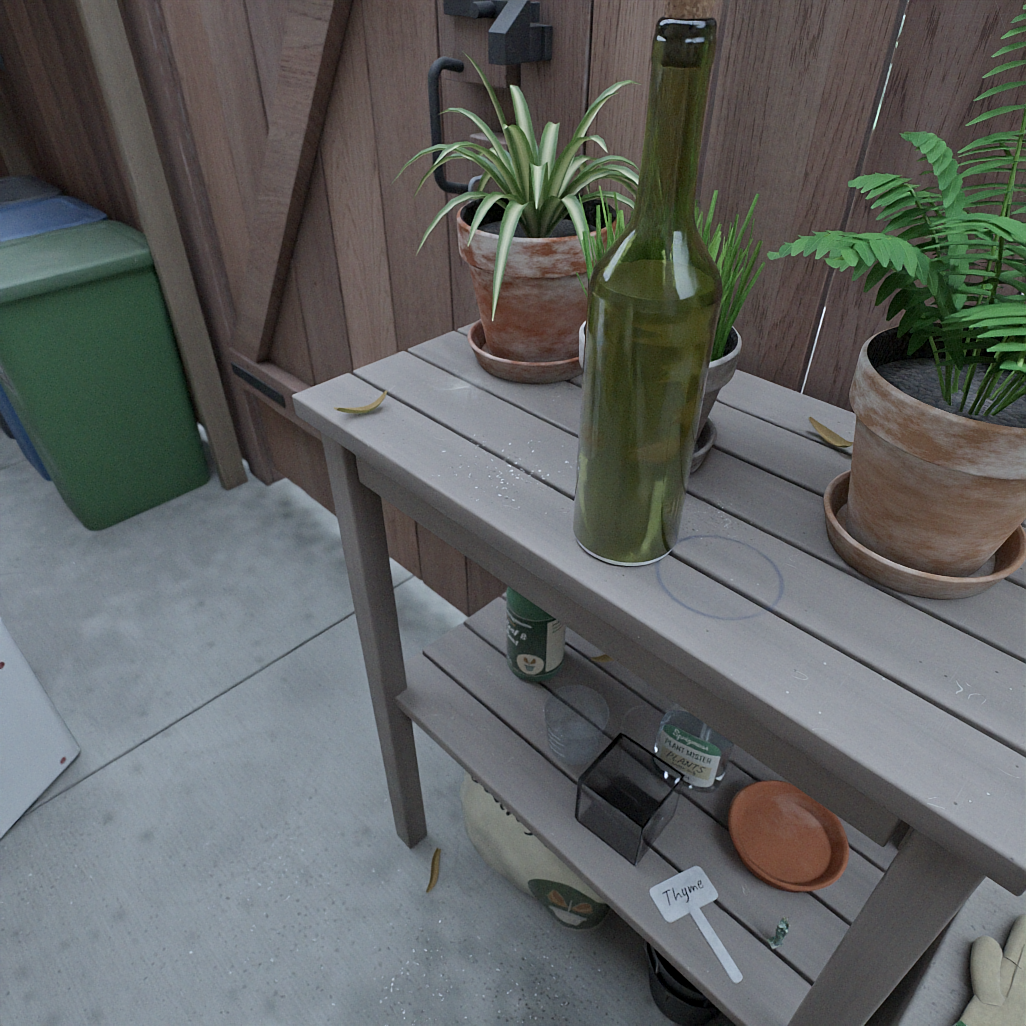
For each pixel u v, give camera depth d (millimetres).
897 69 537
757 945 699
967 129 523
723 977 678
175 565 1660
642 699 925
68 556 1686
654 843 778
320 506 1829
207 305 1649
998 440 381
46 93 1786
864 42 543
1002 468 389
